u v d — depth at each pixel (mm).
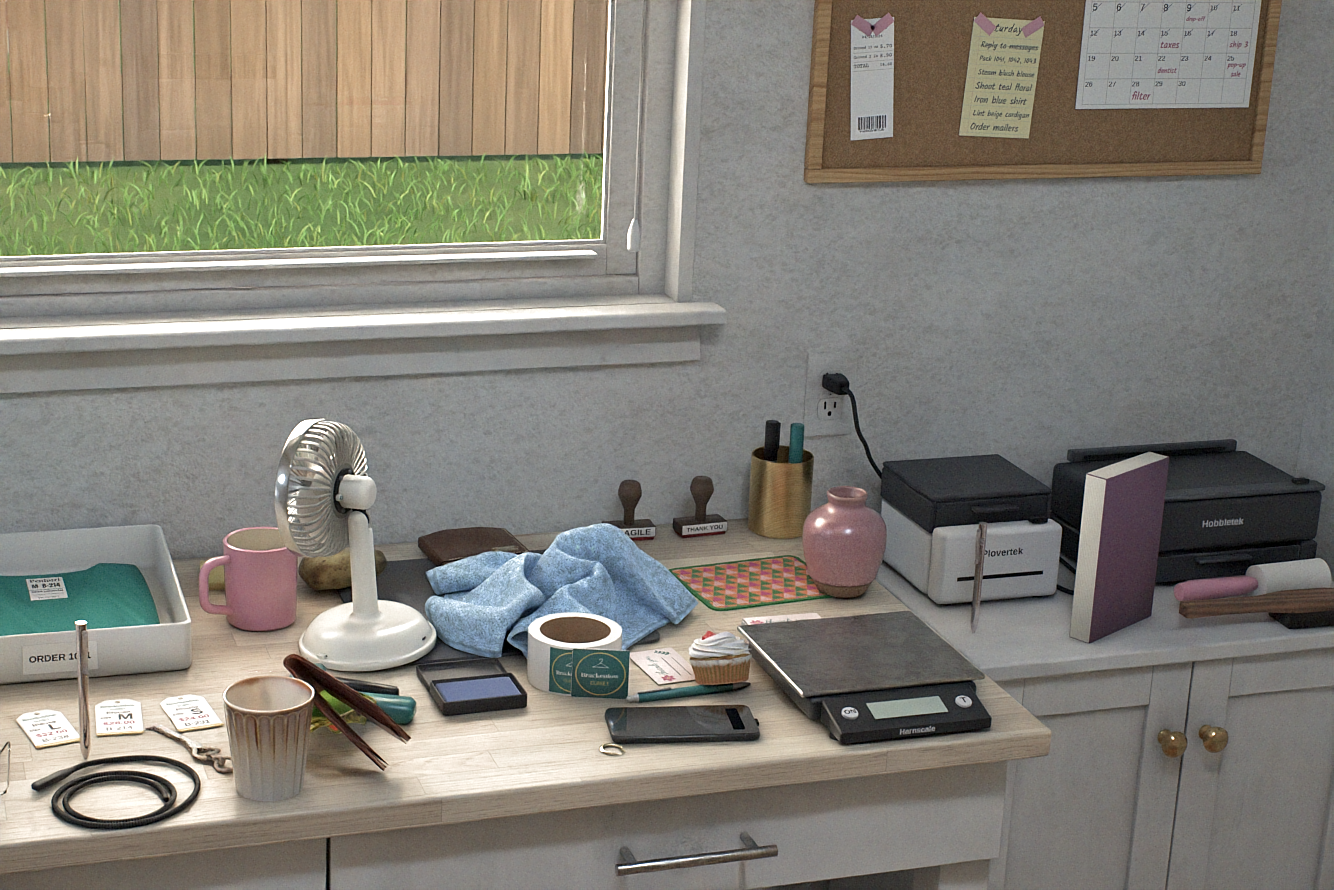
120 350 2604
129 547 2648
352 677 2385
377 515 2781
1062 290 3004
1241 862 2888
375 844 2150
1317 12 3005
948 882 2409
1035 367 3026
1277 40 2998
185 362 2633
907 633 2473
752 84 2774
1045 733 2331
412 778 2160
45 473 2631
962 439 3022
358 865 2151
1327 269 3120
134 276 2654
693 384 2869
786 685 2370
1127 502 2713
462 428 2784
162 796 2091
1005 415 3033
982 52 2848
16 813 2056
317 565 2590
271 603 2482
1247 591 2875
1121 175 2962
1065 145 2928
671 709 2319
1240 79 2982
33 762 2158
